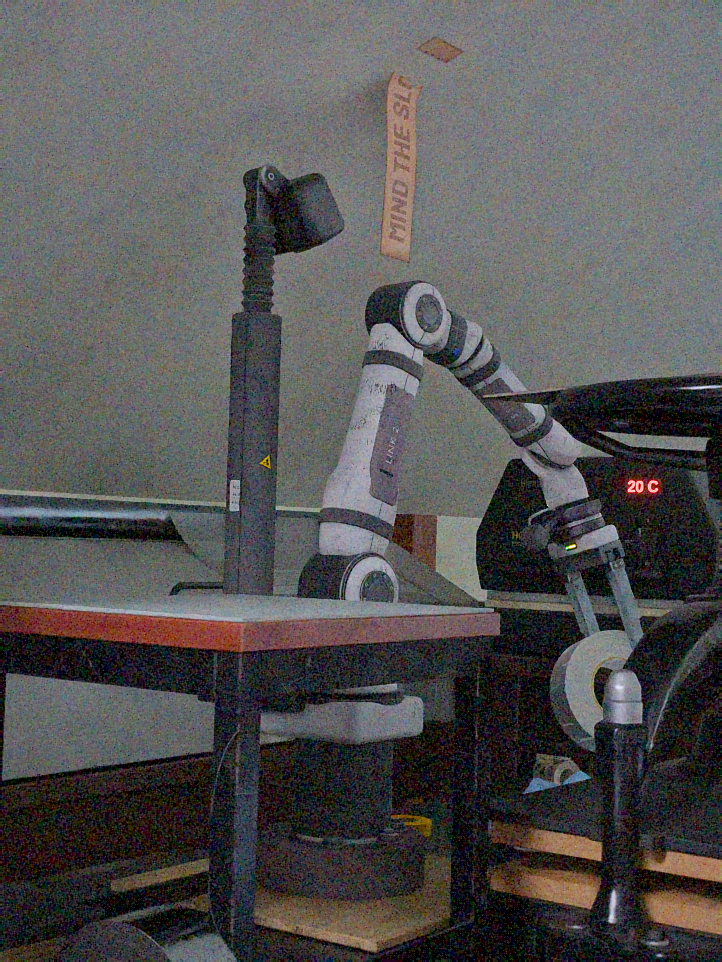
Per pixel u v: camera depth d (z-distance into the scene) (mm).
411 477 2940
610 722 1145
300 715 1407
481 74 1856
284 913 1301
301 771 1418
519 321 2531
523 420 1630
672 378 1203
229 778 901
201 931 843
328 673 974
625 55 1961
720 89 2147
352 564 1416
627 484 2205
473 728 1132
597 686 2212
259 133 1763
